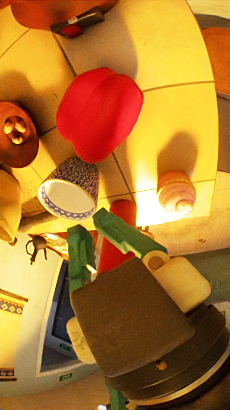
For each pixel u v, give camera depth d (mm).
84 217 207
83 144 108
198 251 2095
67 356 1763
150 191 239
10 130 151
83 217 209
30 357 685
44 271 1353
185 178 186
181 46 73
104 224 115
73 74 110
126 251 108
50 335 2189
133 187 237
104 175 224
